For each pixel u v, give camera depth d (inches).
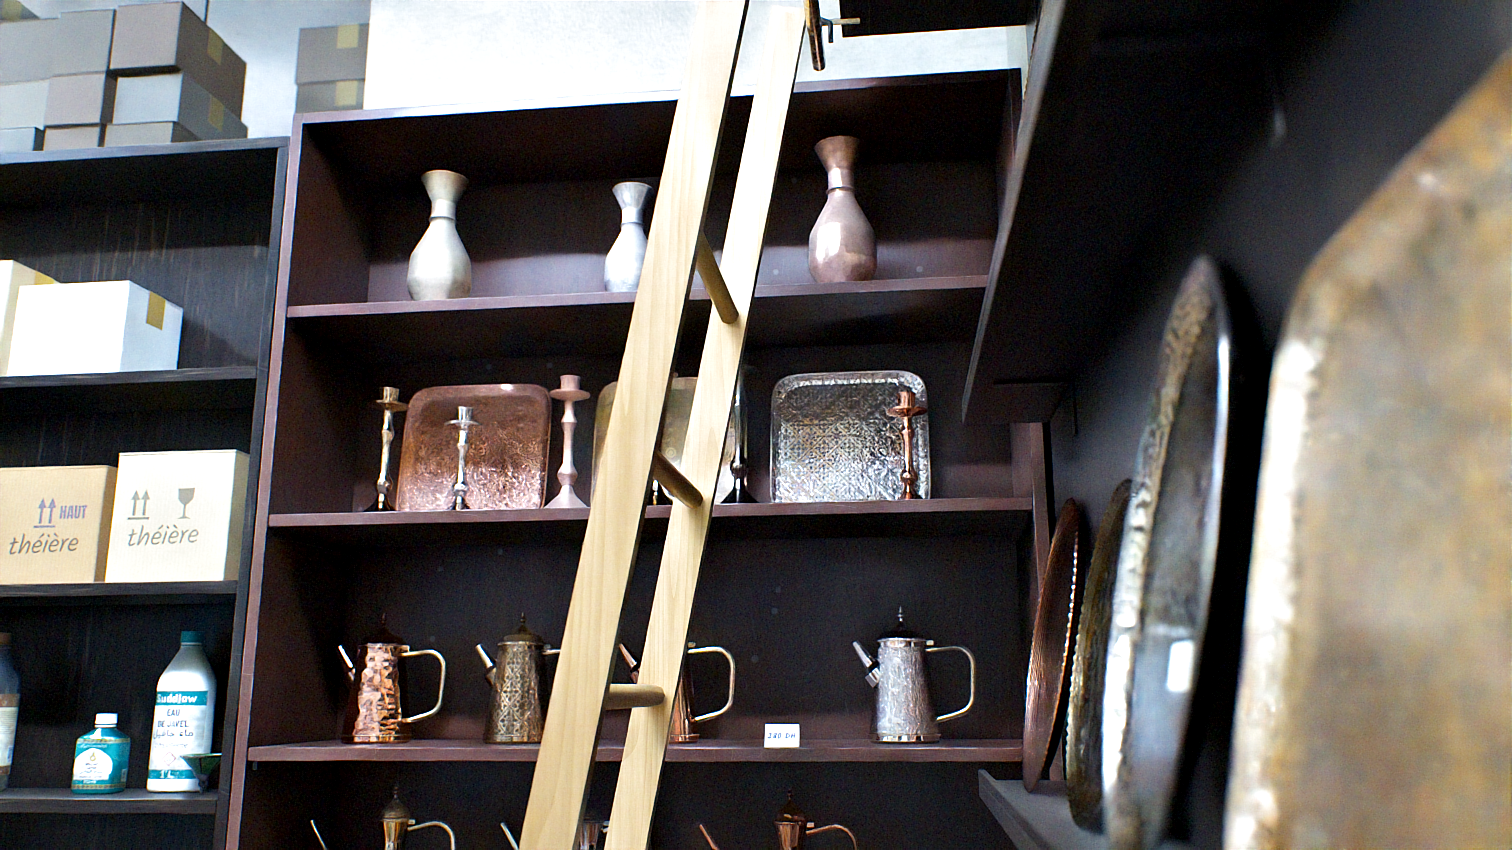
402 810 73.51
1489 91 16.37
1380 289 20.84
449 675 81.30
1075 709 47.28
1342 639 19.95
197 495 76.65
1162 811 25.89
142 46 90.17
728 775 77.63
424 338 81.03
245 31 123.03
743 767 77.63
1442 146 17.90
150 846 78.91
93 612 83.09
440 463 84.01
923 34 88.39
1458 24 18.13
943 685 77.29
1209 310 32.29
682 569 61.58
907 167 85.63
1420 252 19.27
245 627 73.71
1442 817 15.39
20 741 81.61
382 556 83.77
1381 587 18.64
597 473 82.03
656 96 76.60
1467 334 16.99
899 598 78.87
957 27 72.31
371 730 73.29
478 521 71.78
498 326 78.45
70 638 82.86
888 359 82.61
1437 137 17.84
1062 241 39.59
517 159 84.81
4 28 93.17
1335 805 19.08
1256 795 22.48
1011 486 79.64
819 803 76.56
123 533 76.67
